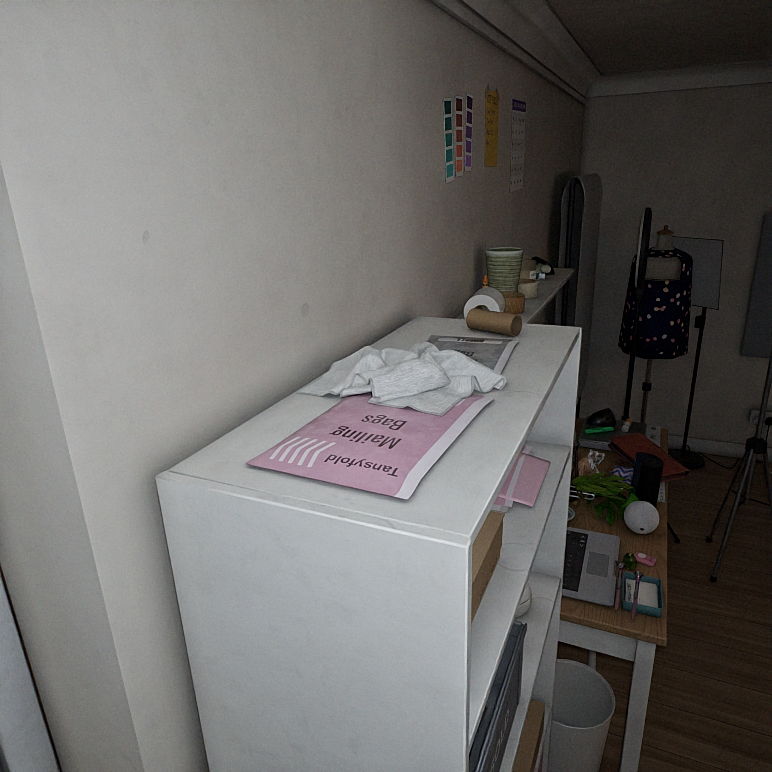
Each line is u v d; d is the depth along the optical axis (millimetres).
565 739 1735
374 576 566
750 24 2246
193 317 707
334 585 592
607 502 1919
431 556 530
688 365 3757
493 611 804
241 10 726
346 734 659
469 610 542
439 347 1053
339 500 592
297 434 721
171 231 660
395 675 597
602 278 3804
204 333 727
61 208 537
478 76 1613
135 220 614
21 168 500
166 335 670
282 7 799
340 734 663
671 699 2108
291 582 617
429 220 1390
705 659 2272
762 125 3217
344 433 714
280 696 686
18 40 486
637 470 1967
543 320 3026
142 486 661
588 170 3639
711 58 2960
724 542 2652
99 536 615
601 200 3516
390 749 636
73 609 661
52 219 530
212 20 683
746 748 1923
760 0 1911
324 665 637
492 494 594
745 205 3364
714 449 3840
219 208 728
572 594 1544
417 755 621
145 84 607
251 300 805
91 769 771
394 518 557
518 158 2139
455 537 525
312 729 681
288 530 595
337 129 964
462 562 518
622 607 1499
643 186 3544
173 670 741
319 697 658
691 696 2117
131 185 604
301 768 714
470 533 531
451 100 1436
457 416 755
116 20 568
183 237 678
